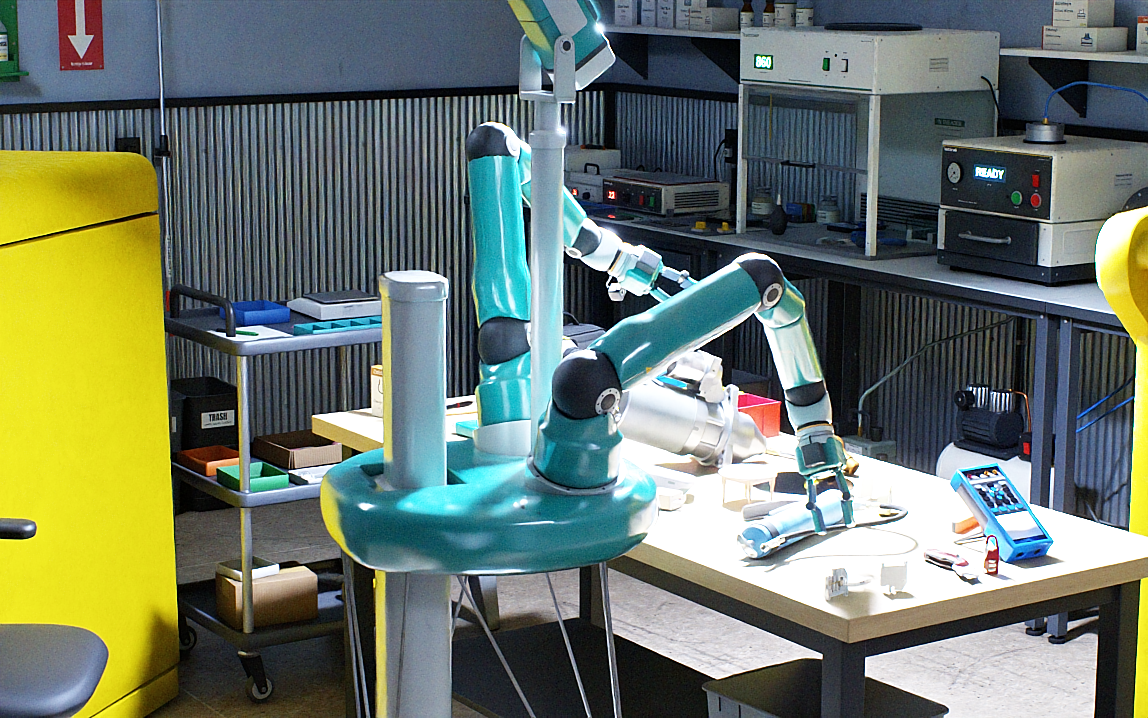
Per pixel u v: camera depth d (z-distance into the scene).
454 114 7.965
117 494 5.004
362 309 5.540
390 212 7.881
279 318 5.483
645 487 3.471
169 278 7.379
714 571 3.698
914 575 3.662
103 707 4.984
